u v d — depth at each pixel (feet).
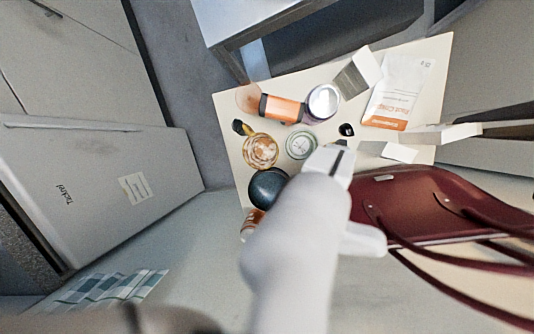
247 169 1.355
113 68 2.365
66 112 1.777
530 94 1.673
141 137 2.475
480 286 0.866
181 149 3.376
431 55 0.958
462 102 2.307
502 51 1.831
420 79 0.970
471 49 2.113
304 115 0.945
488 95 2.010
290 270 0.234
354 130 1.149
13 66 1.462
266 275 0.224
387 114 1.054
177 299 1.138
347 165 0.538
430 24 2.282
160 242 1.981
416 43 0.948
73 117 1.830
